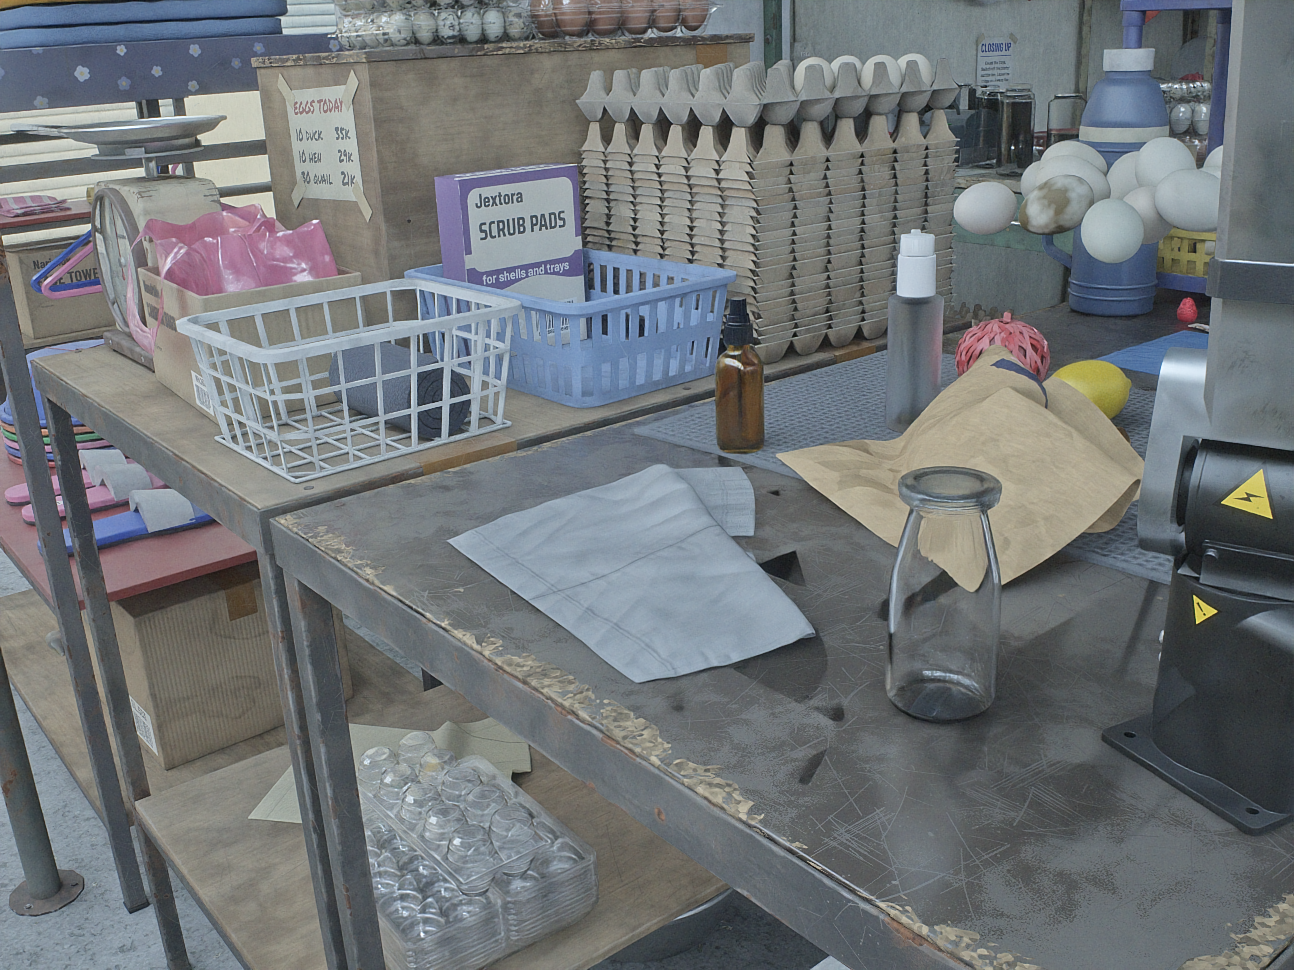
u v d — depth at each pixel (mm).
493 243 1264
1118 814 518
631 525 846
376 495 935
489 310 1024
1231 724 518
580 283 1349
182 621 1908
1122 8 1375
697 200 1253
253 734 2037
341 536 859
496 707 684
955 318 1414
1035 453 801
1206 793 521
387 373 1051
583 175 1435
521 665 669
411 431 1057
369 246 1331
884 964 474
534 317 1320
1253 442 491
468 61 1307
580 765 625
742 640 676
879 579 753
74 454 1471
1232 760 520
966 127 2738
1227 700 517
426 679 2123
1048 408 894
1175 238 1517
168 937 1705
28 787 1838
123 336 1420
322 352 936
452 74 1300
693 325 1180
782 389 1152
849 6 3053
